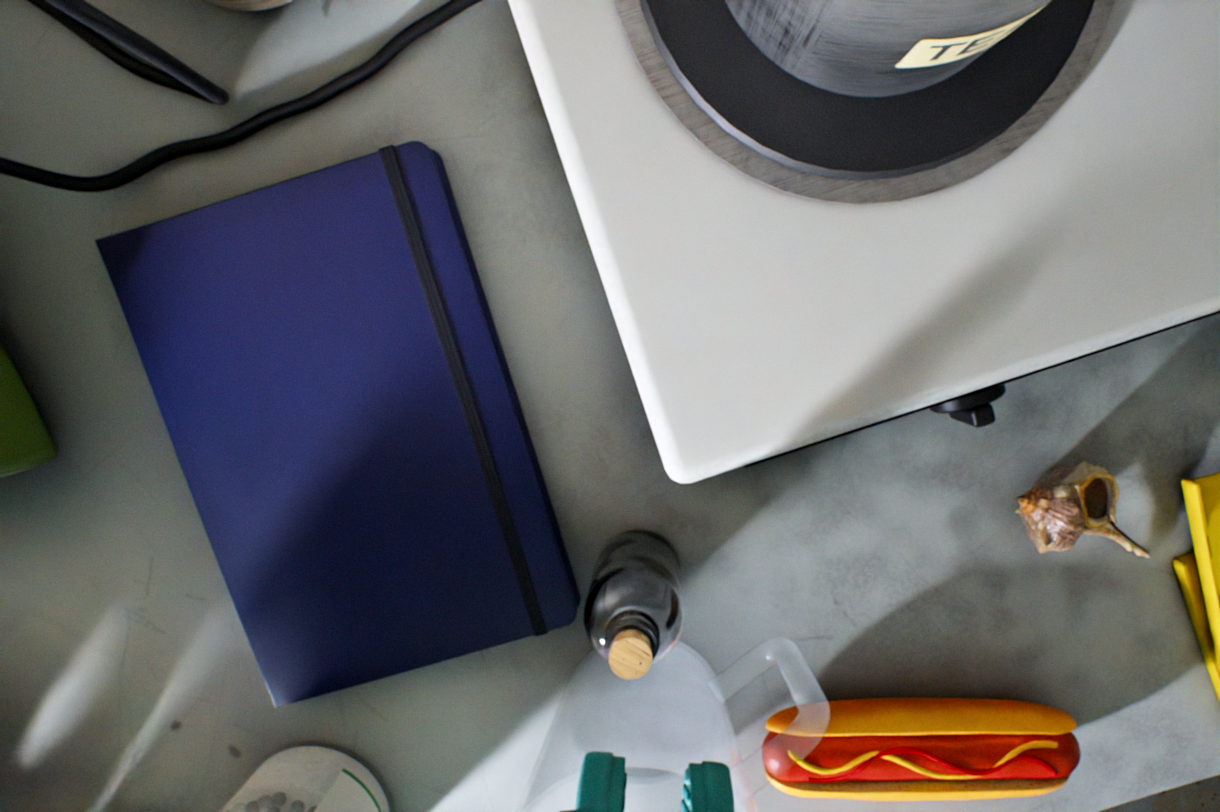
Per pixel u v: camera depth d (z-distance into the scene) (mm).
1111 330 301
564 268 355
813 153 281
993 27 210
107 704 388
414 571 359
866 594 383
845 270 296
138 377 361
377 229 333
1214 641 380
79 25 330
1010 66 276
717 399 303
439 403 346
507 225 351
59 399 362
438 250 335
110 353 358
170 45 336
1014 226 294
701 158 288
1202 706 396
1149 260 296
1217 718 397
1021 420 369
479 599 362
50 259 351
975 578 382
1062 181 291
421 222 333
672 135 287
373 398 345
